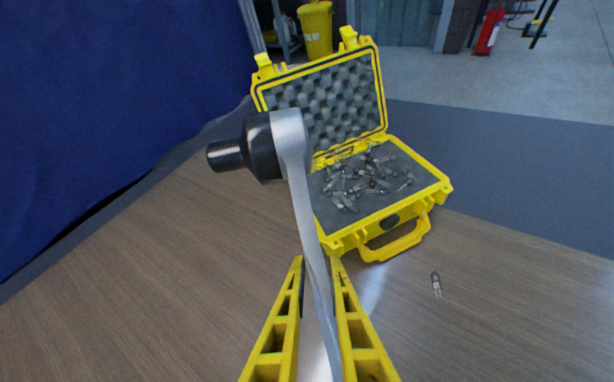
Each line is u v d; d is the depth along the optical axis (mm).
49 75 389
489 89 1896
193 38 550
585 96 1638
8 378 292
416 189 309
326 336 102
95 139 459
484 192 365
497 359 230
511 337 239
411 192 307
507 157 406
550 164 381
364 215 295
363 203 308
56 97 399
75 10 392
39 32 374
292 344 67
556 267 276
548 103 1653
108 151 483
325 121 355
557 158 387
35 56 372
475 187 374
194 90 615
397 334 257
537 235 307
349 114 363
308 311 288
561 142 409
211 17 593
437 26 3128
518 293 264
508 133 446
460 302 268
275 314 79
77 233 454
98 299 347
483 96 1843
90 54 429
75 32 404
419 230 316
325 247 310
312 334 270
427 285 286
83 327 321
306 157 105
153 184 522
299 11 2548
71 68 415
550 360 223
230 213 421
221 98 664
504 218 330
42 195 432
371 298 286
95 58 436
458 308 264
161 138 584
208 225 410
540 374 218
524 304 256
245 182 472
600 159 371
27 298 369
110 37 436
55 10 378
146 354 285
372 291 291
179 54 551
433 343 246
